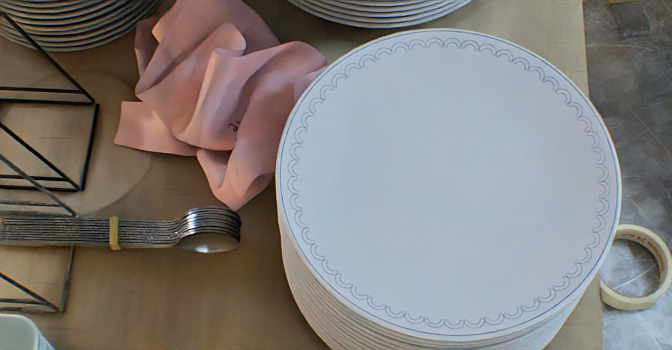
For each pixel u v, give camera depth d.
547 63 0.828
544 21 1.033
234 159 0.889
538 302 0.744
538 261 0.767
